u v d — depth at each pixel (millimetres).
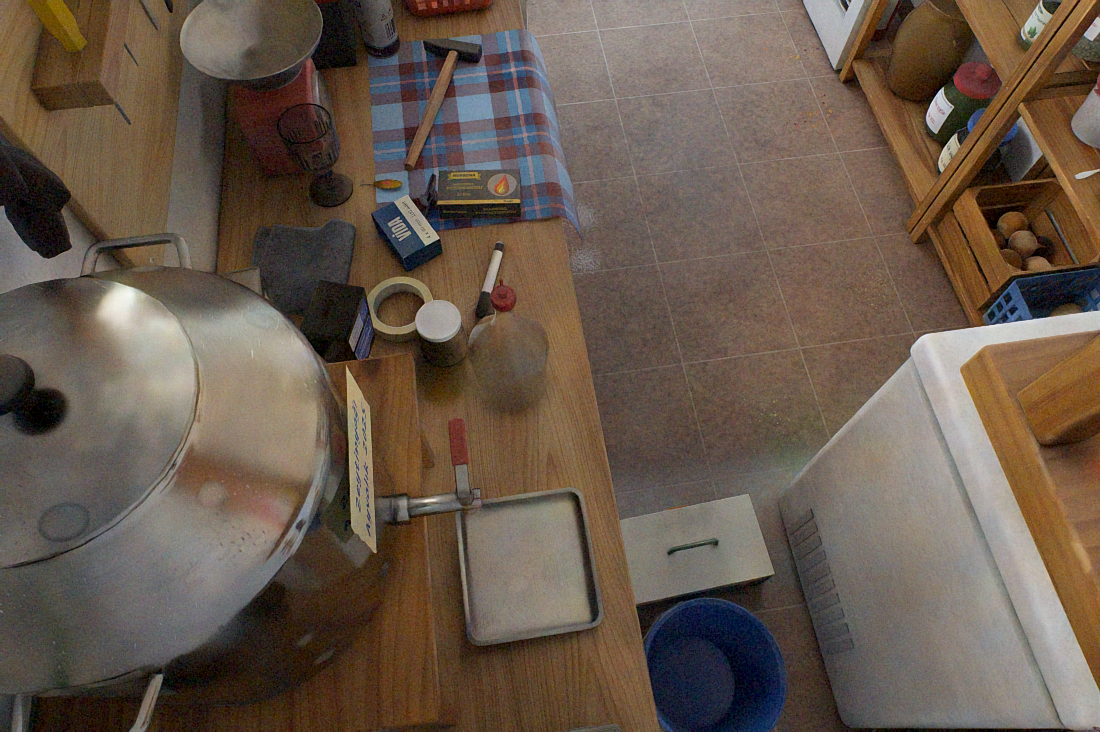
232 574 399
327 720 594
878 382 2002
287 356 456
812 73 2513
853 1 2324
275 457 421
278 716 595
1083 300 1991
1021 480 250
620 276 2146
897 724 1356
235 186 1209
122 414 376
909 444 1171
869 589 1377
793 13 2643
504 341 1086
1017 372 255
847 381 2003
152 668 392
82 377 381
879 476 1282
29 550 350
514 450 1012
